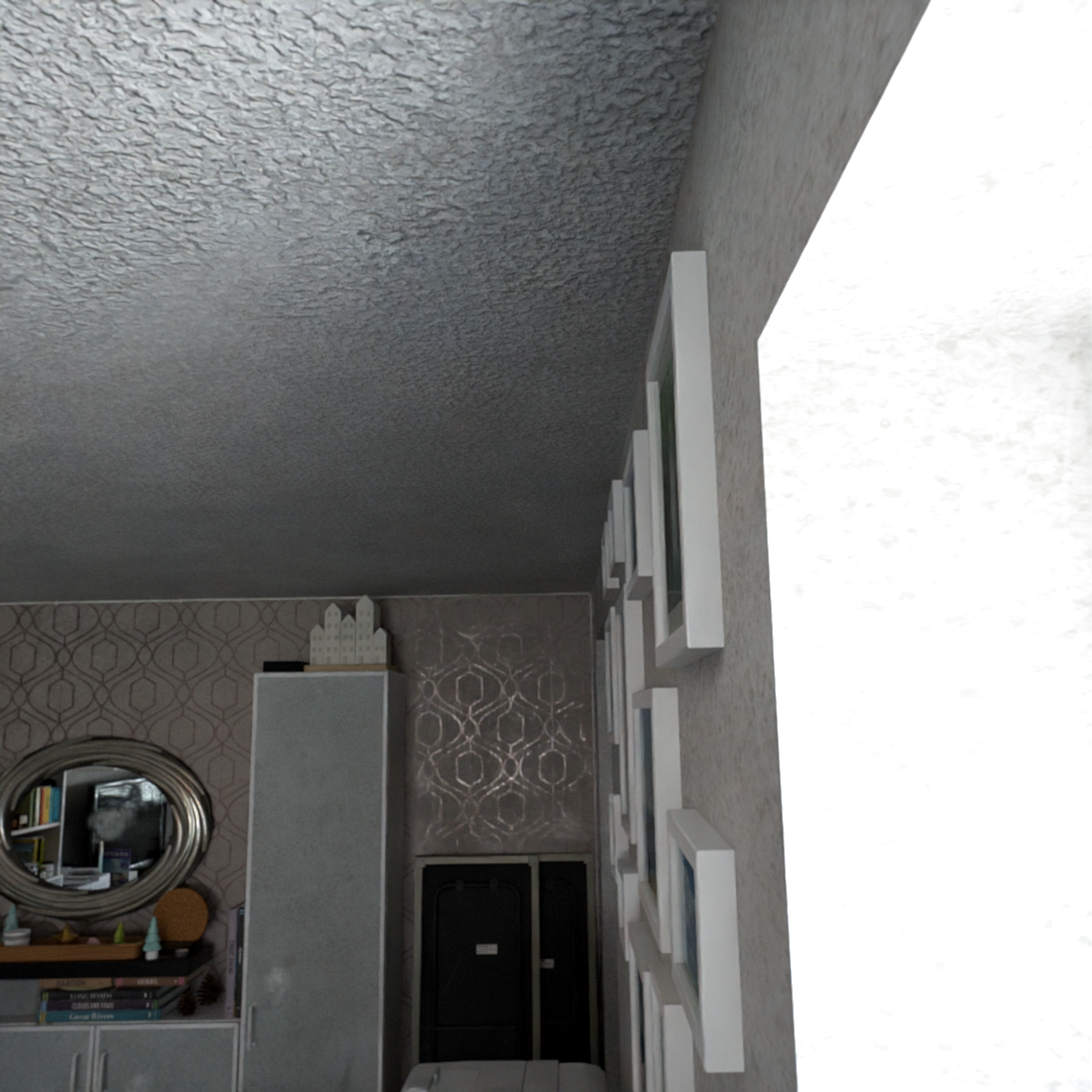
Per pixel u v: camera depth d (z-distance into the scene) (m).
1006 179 0.336
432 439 1.449
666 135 0.702
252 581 2.871
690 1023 0.614
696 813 0.710
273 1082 2.708
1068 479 0.462
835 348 0.475
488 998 2.951
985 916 0.431
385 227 0.826
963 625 0.452
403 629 3.214
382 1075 2.707
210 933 3.067
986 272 0.406
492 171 0.744
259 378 1.182
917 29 0.262
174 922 2.969
